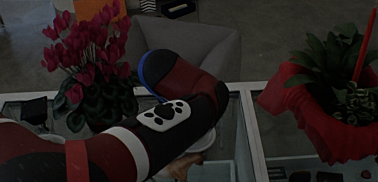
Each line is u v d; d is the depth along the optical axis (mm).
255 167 1045
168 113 538
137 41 2108
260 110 2571
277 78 1181
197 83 702
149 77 737
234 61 1986
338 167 1524
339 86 1030
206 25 2091
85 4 3415
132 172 457
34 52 3299
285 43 3192
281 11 3634
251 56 3064
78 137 2459
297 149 2284
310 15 3558
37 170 373
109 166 428
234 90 1305
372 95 969
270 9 3672
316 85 1154
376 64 2911
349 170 1507
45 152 396
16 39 3507
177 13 3583
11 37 3547
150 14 3699
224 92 692
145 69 739
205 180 1522
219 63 1808
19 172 372
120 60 1980
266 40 3239
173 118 547
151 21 2175
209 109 623
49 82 2939
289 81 965
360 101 924
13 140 413
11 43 3456
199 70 727
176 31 2107
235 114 2555
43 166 378
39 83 2937
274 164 1502
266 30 3367
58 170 381
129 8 3797
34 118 1092
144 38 2173
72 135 2476
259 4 3762
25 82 2958
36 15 3869
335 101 993
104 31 1017
